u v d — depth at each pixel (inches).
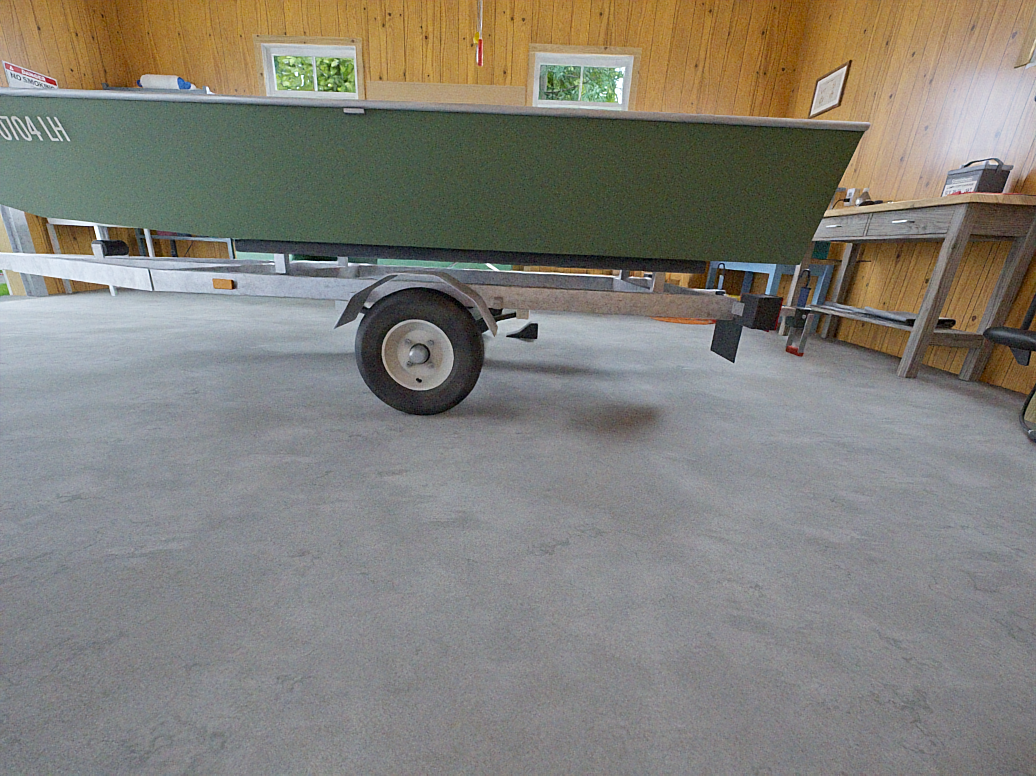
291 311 130.25
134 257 86.28
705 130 49.46
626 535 34.20
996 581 30.95
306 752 18.71
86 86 150.28
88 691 20.72
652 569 30.63
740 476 44.29
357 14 155.16
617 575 29.91
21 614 24.64
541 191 54.53
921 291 101.48
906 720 21.16
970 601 28.97
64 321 102.02
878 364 97.35
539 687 22.00
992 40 88.31
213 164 54.34
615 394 68.07
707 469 45.43
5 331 89.87
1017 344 71.80
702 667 23.47
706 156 51.18
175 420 51.14
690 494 40.51
